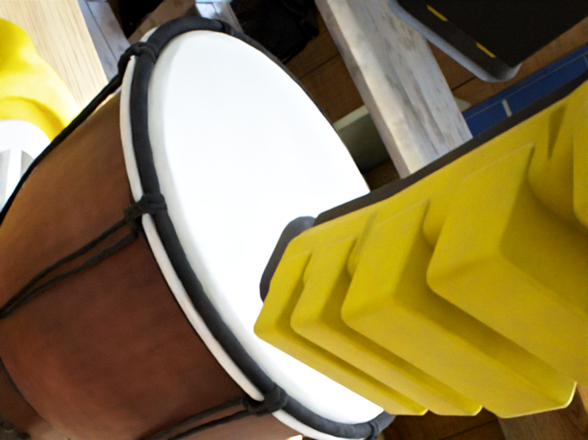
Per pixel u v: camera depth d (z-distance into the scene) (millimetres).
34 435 262
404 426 2287
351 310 97
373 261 97
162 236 185
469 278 82
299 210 227
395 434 2298
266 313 117
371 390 120
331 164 250
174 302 194
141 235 191
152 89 197
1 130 307
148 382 209
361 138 1968
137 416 218
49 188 215
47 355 218
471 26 135
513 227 78
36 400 234
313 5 2060
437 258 85
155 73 200
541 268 79
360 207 113
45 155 225
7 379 246
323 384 209
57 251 209
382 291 92
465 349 94
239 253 199
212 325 187
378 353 106
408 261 91
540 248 79
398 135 926
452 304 93
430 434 2255
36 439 264
